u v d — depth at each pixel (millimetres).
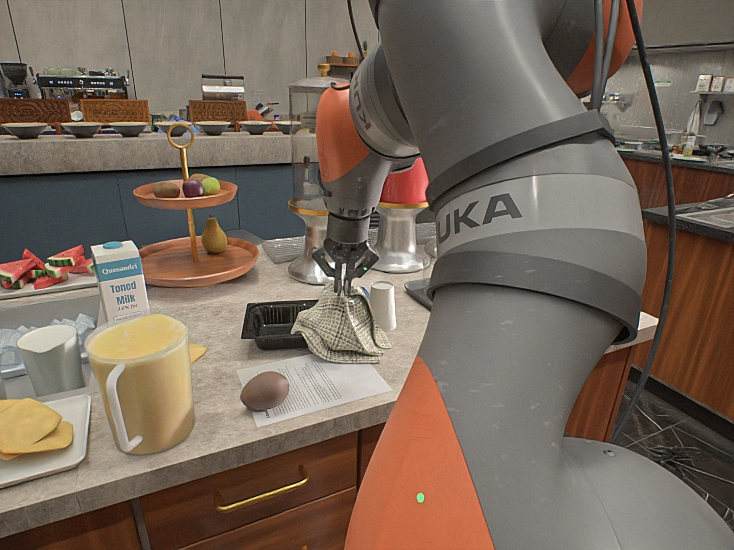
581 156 263
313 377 824
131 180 2537
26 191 2343
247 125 2783
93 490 589
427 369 269
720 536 229
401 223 1305
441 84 294
